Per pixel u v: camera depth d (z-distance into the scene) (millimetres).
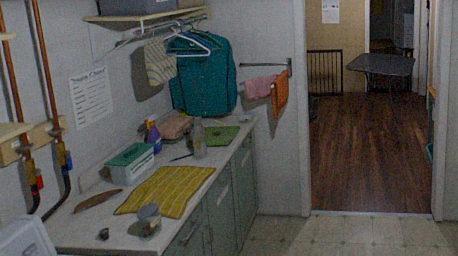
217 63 1993
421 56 4495
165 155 1687
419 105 4247
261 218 2274
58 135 1241
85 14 1429
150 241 1133
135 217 1248
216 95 2035
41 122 1229
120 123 1636
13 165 1129
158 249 1100
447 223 2209
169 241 1161
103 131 1527
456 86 2058
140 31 1436
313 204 2409
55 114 1228
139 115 1778
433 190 2240
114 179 1434
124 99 1665
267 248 2020
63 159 1254
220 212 1652
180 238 1263
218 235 1628
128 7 1462
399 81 5237
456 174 2166
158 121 1920
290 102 2143
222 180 1609
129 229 1188
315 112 3860
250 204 2107
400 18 7152
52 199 1272
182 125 1859
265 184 2264
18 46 1147
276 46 2080
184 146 1776
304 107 2130
